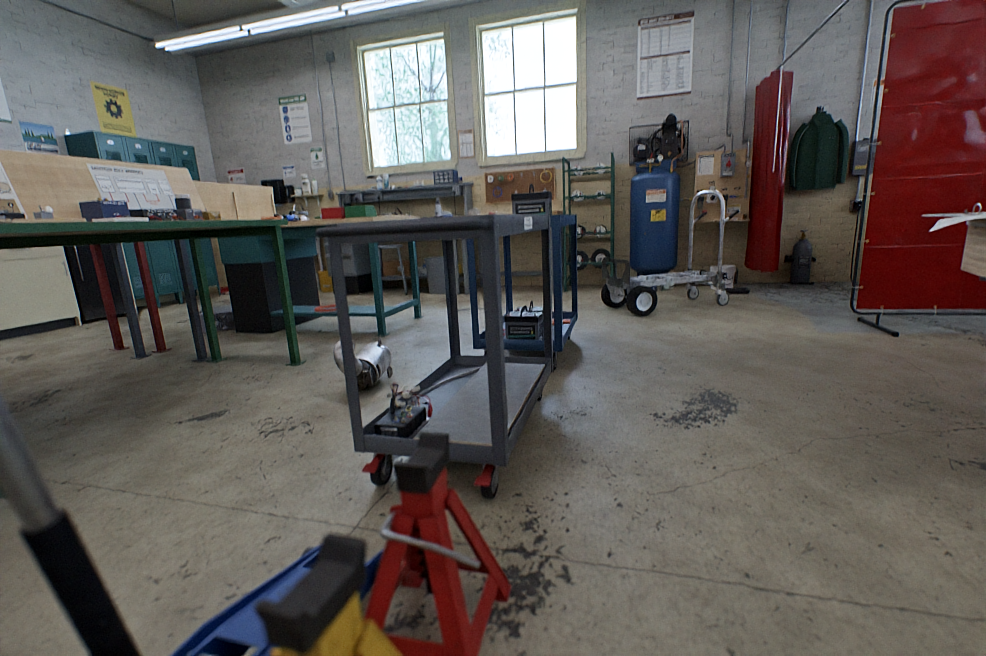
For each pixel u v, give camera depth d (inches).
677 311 154.50
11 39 181.11
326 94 241.18
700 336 122.24
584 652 35.20
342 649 22.89
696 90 195.69
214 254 271.26
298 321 164.65
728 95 192.11
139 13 228.09
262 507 55.97
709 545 45.77
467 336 135.18
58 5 193.82
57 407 93.88
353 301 211.37
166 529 52.69
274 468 65.10
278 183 255.53
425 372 104.11
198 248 116.63
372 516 53.13
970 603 37.72
